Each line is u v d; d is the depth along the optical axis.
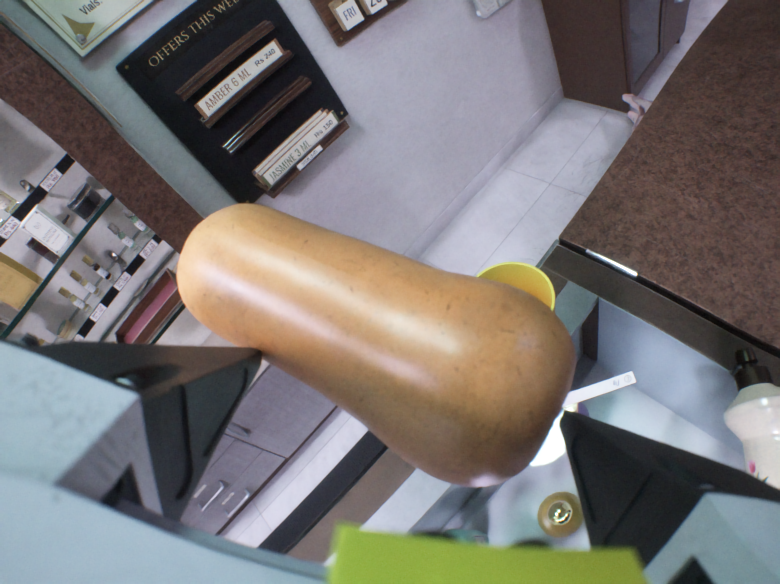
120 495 0.050
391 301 0.103
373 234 1.549
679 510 0.058
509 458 0.090
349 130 1.276
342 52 1.124
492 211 1.735
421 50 1.294
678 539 0.056
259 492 1.462
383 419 0.099
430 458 0.095
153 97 0.838
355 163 1.352
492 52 1.501
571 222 0.503
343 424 1.483
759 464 0.241
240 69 0.920
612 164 0.523
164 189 0.749
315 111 1.152
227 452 1.216
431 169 1.590
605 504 0.084
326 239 0.120
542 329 0.095
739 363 0.289
